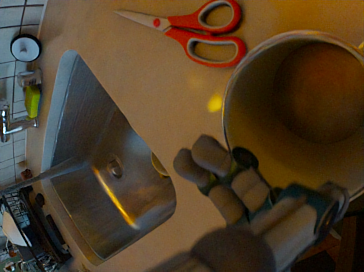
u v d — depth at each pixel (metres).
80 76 0.547
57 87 0.528
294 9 0.180
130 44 0.320
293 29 0.187
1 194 0.472
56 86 0.523
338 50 0.165
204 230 0.327
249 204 0.092
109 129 0.838
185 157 0.115
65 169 0.608
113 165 0.911
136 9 0.295
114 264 0.591
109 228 0.876
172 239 0.381
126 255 0.519
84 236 0.804
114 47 0.343
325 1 0.159
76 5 0.382
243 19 0.213
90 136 0.824
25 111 0.704
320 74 0.182
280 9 0.188
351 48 0.076
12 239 0.829
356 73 0.160
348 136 0.178
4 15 0.401
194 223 0.336
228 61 0.225
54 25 0.453
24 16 0.446
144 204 0.832
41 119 0.630
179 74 0.281
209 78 0.257
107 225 0.880
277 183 0.126
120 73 0.349
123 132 0.792
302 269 1.129
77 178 0.940
